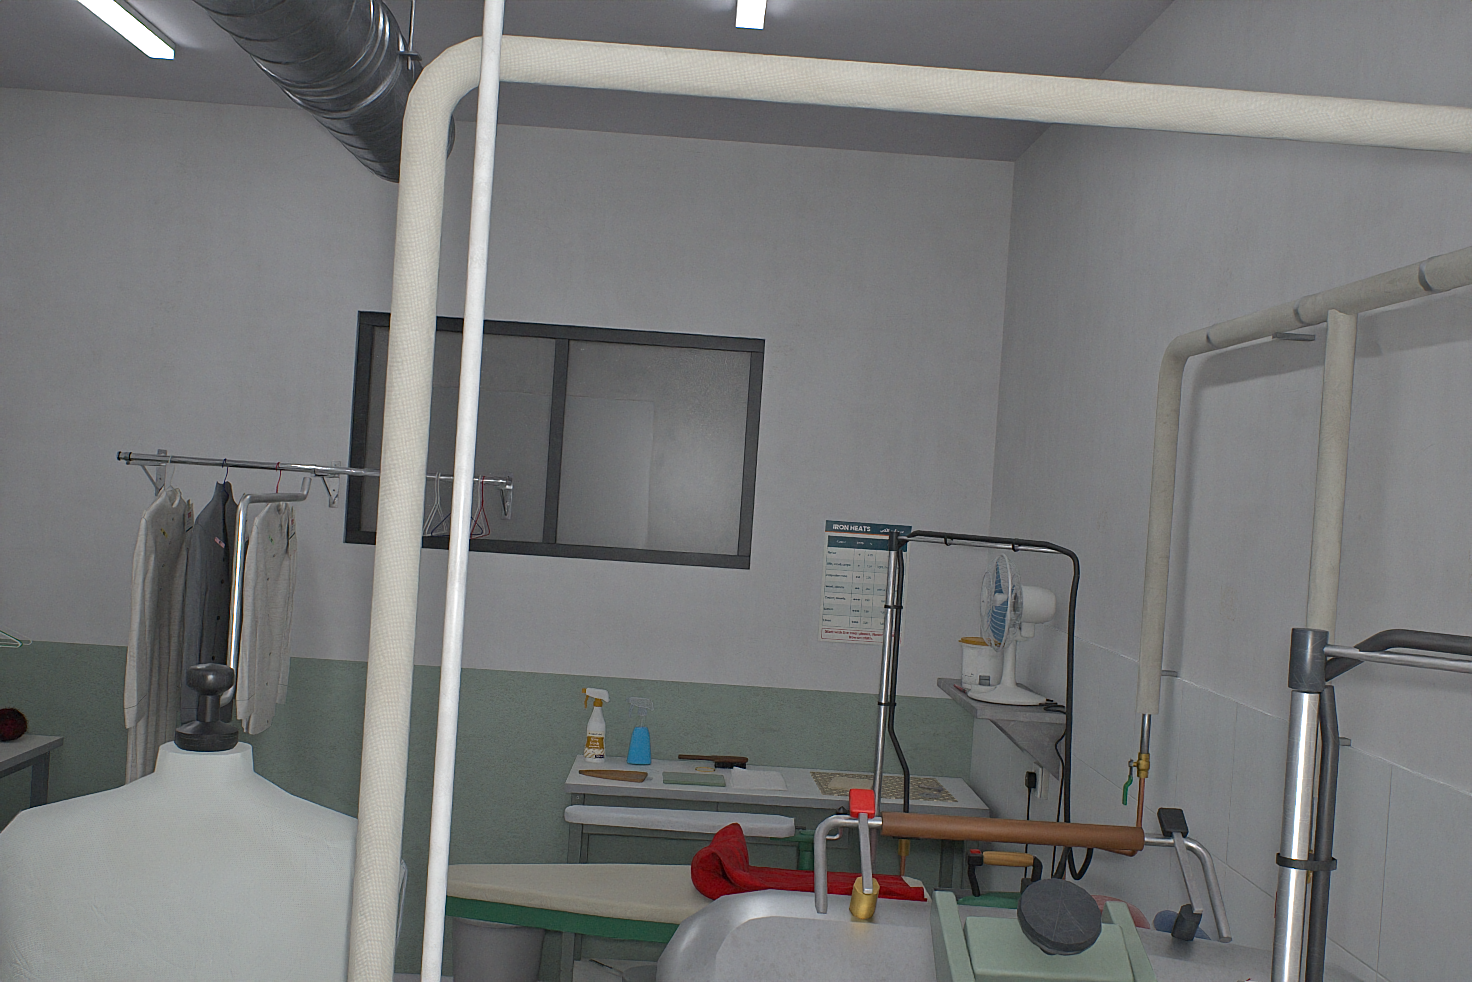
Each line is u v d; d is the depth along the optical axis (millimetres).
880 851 5102
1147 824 3166
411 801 5056
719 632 5079
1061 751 3915
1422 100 2161
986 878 4734
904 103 1238
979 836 1890
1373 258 2286
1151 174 3480
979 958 1659
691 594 5074
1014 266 4973
